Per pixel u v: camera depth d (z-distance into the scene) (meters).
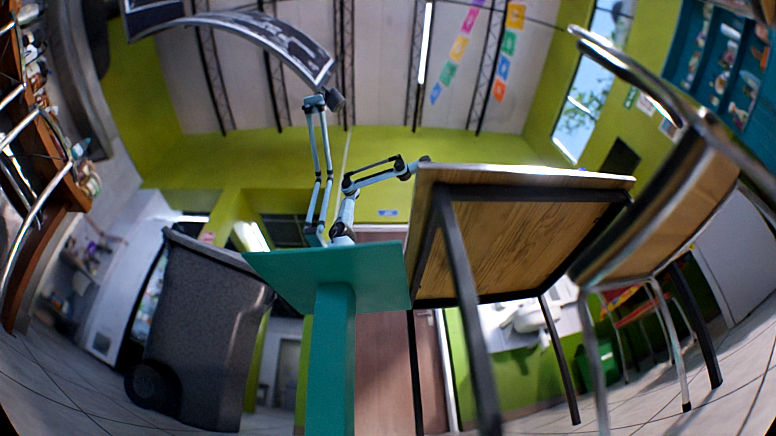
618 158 2.109
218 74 3.347
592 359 0.280
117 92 2.140
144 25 1.316
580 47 0.383
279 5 2.760
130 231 2.270
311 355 0.568
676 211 0.252
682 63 1.117
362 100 3.979
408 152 3.731
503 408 1.401
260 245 3.582
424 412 1.472
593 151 2.670
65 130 1.308
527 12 2.902
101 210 2.077
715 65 0.740
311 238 0.690
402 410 1.482
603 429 0.196
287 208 3.292
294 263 0.643
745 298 0.303
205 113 3.803
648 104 1.695
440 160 3.631
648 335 1.554
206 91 3.514
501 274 0.975
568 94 3.110
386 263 0.654
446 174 0.587
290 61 1.721
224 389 0.932
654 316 1.546
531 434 0.748
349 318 0.664
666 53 1.281
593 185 0.634
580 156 2.932
